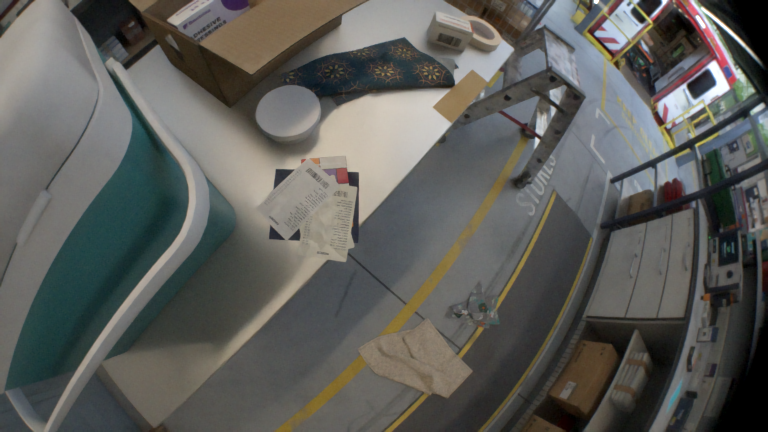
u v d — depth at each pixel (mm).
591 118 1706
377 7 530
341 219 376
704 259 416
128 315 121
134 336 281
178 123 405
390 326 1147
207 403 952
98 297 163
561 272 1267
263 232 365
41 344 101
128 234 163
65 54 64
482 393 1049
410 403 1034
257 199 378
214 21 377
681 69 1399
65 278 115
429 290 1206
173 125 404
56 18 66
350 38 486
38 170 67
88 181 102
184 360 300
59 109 67
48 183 76
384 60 460
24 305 77
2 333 55
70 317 133
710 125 1546
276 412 980
